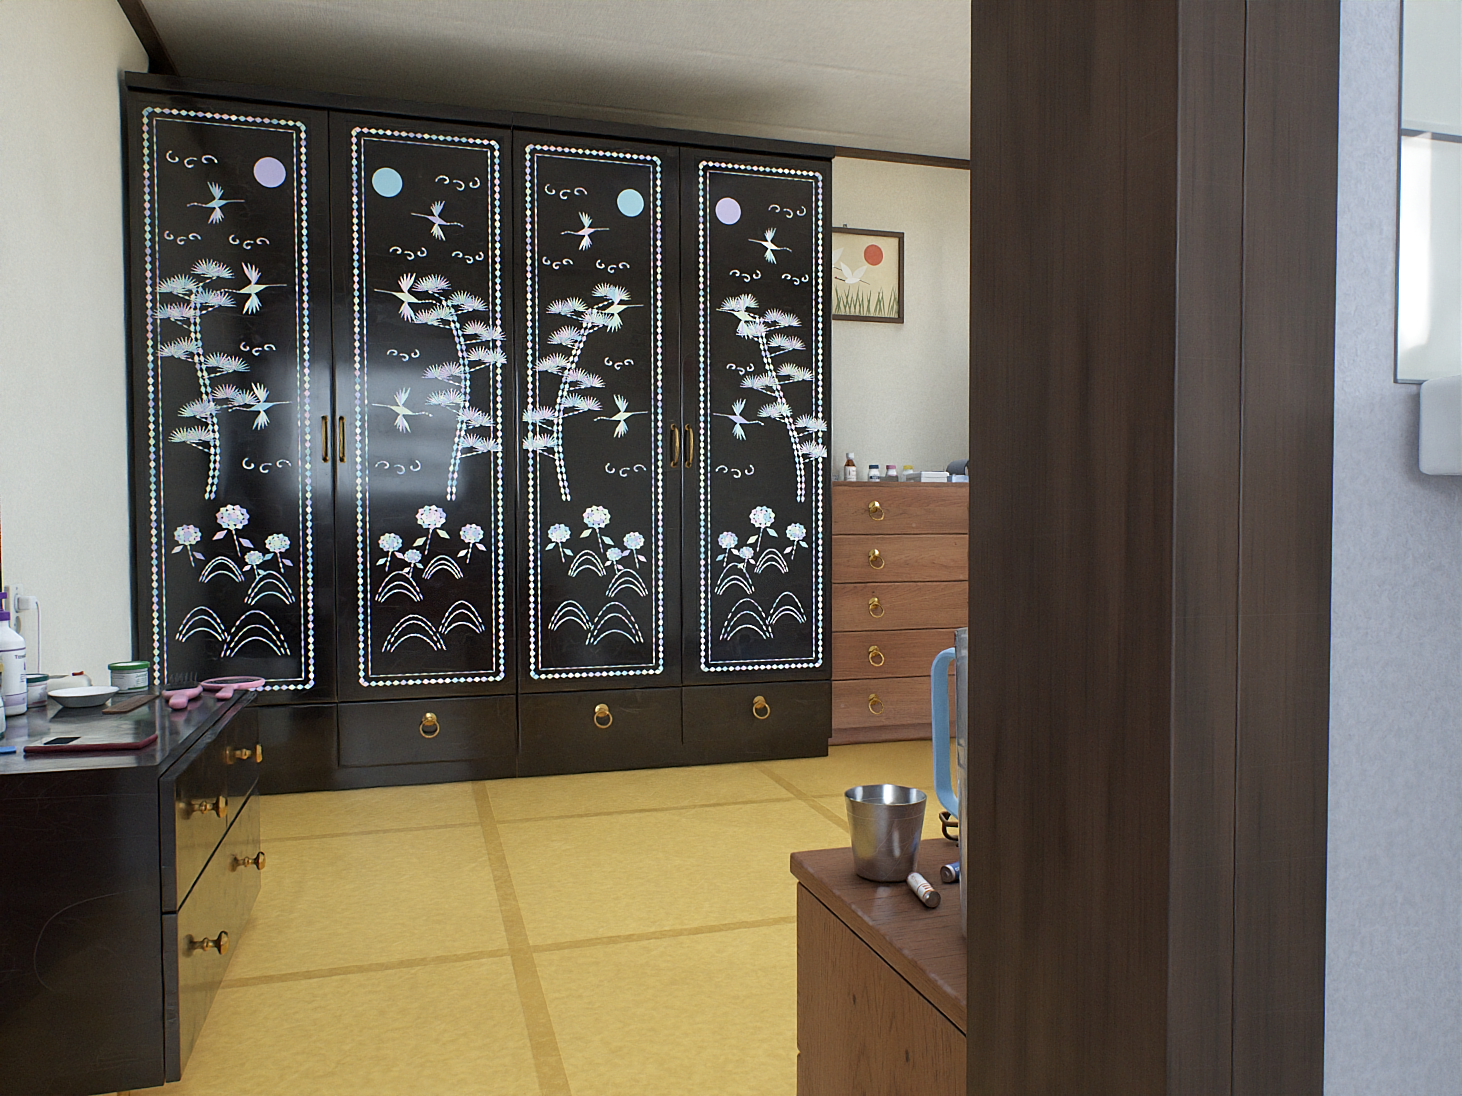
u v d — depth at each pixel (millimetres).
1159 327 407
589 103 3755
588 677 3395
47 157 2381
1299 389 415
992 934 530
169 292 3021
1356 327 429
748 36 3244
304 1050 1626
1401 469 438
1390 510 437
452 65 3442
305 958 1972
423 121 3202
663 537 3450
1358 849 438
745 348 3509
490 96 3691
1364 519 434
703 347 3469
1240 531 409
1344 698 433
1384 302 433
